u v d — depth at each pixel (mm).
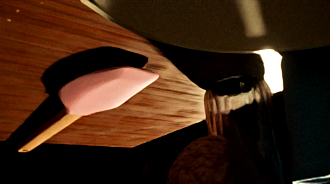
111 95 306
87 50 256
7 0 194
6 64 264
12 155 3096
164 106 395
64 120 368
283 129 4072
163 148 4121
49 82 303
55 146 3771
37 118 391
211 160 143
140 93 349
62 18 215
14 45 240
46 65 272
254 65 311
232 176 140
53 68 278
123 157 3762
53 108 366
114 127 456
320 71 260
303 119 258
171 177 151
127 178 3708
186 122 467
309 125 254
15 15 208
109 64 281
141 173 3831
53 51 253
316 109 254
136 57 274
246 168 124
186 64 295
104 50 259
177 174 148
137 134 502
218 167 141
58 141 496
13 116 377
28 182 6003
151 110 404
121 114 407
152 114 419
